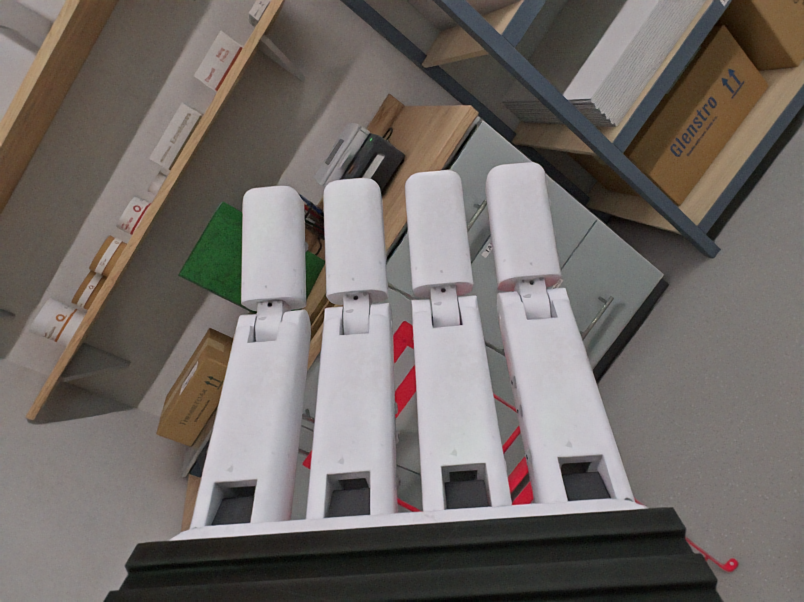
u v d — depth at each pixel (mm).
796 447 1114
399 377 1335
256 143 1544
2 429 1311
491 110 1724
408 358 1324
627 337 1607
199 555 66
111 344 1615
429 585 59
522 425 98
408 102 1635
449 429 92
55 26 1108
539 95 1186
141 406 1709
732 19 1416
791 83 1423
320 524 74
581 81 1321
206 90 1459
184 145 1320
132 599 61
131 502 1352
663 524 64
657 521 65
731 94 1450
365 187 121
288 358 106
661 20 1232
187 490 1471
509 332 107
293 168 1599
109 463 1425
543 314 111
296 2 1452
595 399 94
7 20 1281
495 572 60
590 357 1506
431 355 103
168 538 1322
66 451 1372
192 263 1290
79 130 1402
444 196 119
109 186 1468
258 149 1551
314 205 1544
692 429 1314
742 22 1404
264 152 1559
